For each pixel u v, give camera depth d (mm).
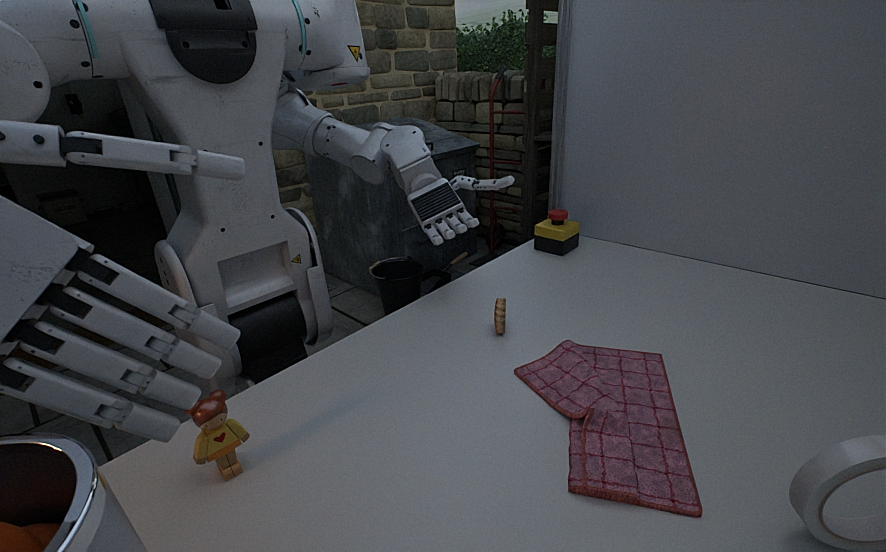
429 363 593
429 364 591
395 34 2787
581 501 396
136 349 238
